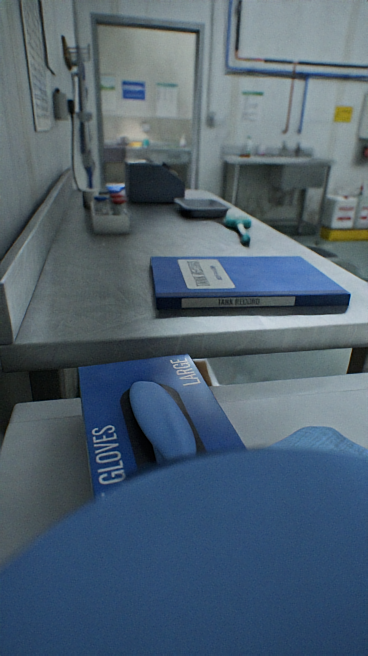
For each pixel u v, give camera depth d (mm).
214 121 4382
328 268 817
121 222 1016
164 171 1427
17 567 97
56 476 374
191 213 1241
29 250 626
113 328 540
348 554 103
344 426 452
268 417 461
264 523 110
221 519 111
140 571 97
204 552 101
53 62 1504
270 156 4630
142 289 675
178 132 6238
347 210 4833
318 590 95
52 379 548
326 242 4840
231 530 107
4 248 622
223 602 91
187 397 380
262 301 618
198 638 85
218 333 541
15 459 391
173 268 718
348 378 542
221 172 4666
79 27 3851
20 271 551
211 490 119
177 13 3956
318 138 4723
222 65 4216
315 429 407
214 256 796
